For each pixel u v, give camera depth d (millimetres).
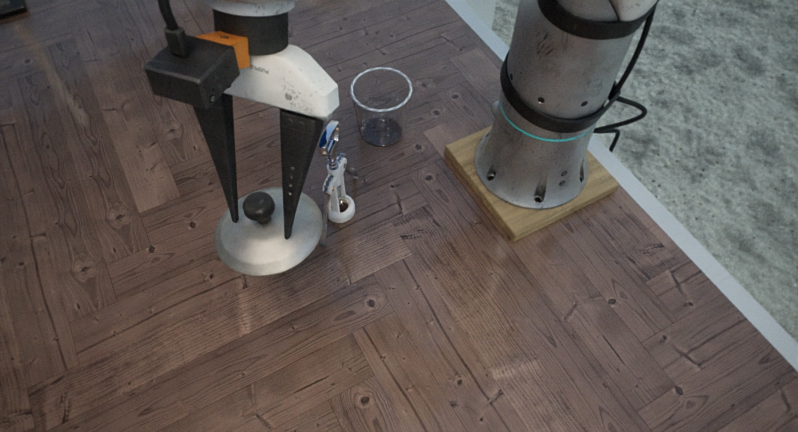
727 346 687
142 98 912
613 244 764
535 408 648
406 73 941
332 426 638
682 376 668
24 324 704
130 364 677
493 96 912
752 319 709
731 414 644
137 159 844
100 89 923
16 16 1022
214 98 368
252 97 442
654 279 736
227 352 684
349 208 775
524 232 757
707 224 1685
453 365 675
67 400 654
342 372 671
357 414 645
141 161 842
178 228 779
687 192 1748
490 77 936
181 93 363
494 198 783
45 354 684
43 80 934
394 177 826
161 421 641
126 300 721
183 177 826
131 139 865
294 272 742
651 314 710
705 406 649
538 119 656
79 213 793
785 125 1894
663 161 1813
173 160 843
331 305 717
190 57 364
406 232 775
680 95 1969
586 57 576
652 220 785
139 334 697
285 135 459
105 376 669
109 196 808
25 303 720
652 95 1970
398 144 859
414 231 776
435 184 819
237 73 386
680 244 768
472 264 748
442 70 945
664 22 2177
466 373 670
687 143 1853
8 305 718
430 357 681
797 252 1633
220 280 736
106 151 853
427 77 936
